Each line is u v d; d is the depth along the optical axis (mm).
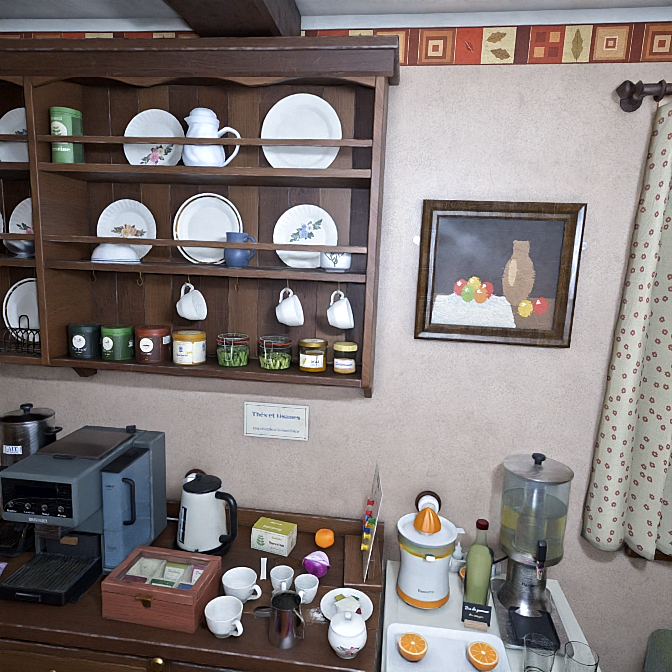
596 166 1429
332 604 1338
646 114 1392
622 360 1375
